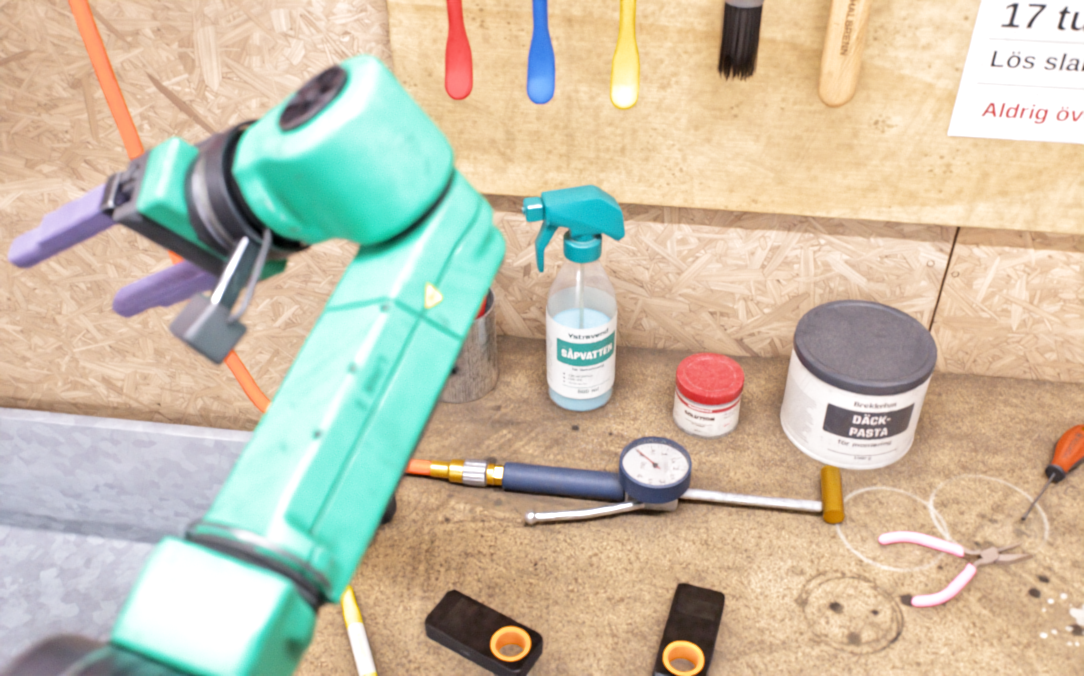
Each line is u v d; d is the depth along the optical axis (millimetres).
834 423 961
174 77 1009
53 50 1009
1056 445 984
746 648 841
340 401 450
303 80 991
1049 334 1049
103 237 1146
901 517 942
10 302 1228
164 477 1288
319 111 466
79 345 1256
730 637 849
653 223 1035
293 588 405
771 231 1021
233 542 416
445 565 907
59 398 1320
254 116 1023
